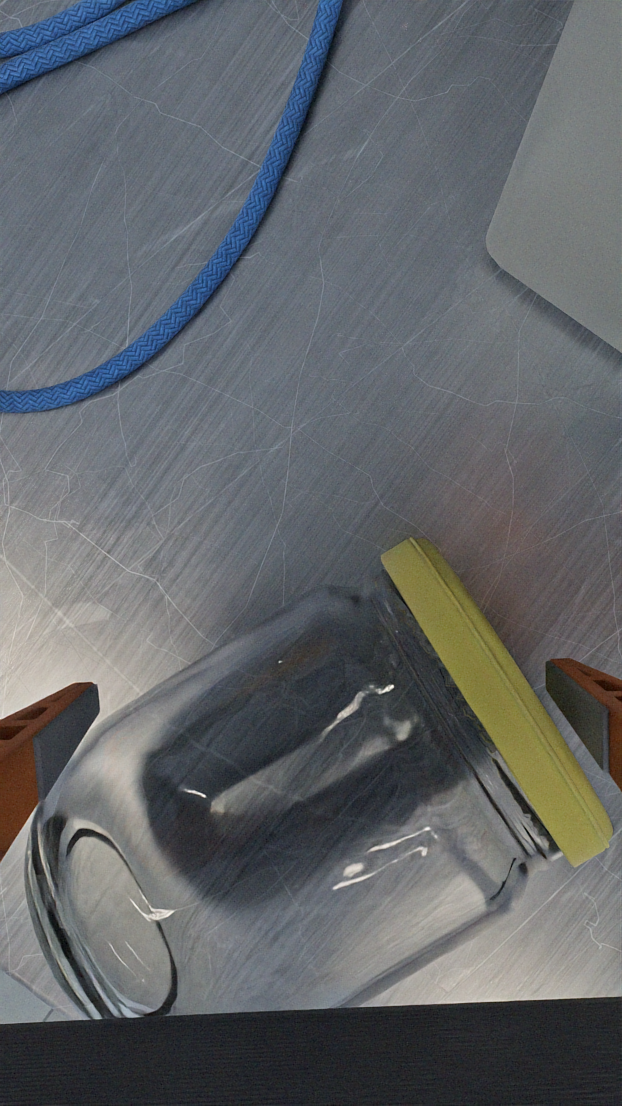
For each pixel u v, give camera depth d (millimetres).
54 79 236
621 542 231
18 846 243
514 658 233
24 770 145
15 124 237
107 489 238
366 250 232
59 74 236
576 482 231
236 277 235
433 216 231
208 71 234
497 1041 57
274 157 227
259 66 233
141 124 235
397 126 231
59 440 239
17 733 157
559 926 235
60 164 237
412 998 238
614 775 147
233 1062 57
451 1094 53
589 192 160
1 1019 1160
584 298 206
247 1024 60
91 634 240
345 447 234
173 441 237
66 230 237
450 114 230
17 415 239
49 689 241
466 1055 56
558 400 231
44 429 239
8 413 239
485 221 230
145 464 238
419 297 232
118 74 235
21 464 240
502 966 236
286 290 234
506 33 229
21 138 237
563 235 183
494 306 231
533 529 232
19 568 240
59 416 239
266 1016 61
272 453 236
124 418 238
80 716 175
